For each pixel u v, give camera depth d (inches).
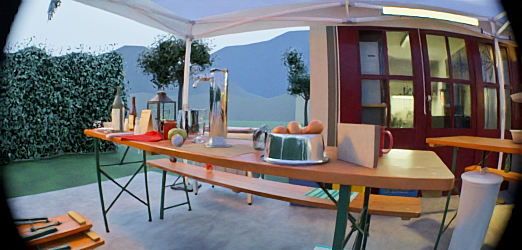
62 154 158.29
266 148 27.92
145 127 49.80
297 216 84.49
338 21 89.25
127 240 55.86
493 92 77.03
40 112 129.41
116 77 201.42
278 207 94.26
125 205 81.99
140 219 71.99
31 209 51.76
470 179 34.88
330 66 105.38
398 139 94.79
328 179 21.85
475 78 78.52
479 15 64.60
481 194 31.42
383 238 60.69
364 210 34.94
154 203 89.40
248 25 104.71
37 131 126.46
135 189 103.91
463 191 37.18
